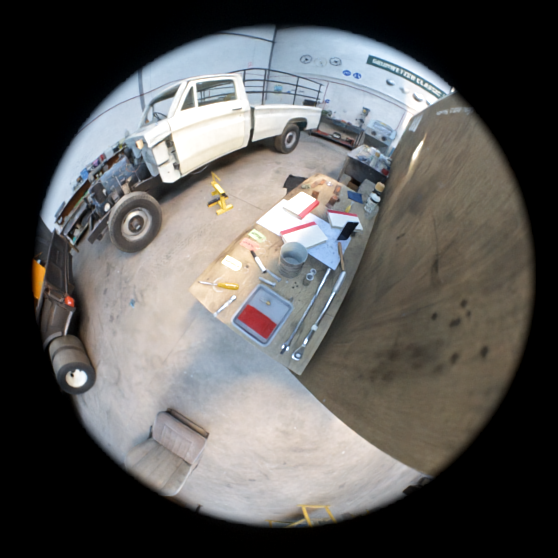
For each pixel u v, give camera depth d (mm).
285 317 620
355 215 938
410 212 471
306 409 1074
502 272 51
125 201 922
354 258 818
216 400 1016
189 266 1519
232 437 855
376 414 153
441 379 95
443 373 98
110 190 950
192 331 1255
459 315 120
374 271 599
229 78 706
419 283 264
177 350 1149
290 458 790
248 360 1227
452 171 197
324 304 687
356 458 757
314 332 613
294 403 1095
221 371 1147
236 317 609
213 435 828
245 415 992
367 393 213
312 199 942
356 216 935
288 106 1641
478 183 95
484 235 95
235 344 1271
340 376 347
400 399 137
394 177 1096
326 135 3753
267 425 968
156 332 1172
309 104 2046
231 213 1893
